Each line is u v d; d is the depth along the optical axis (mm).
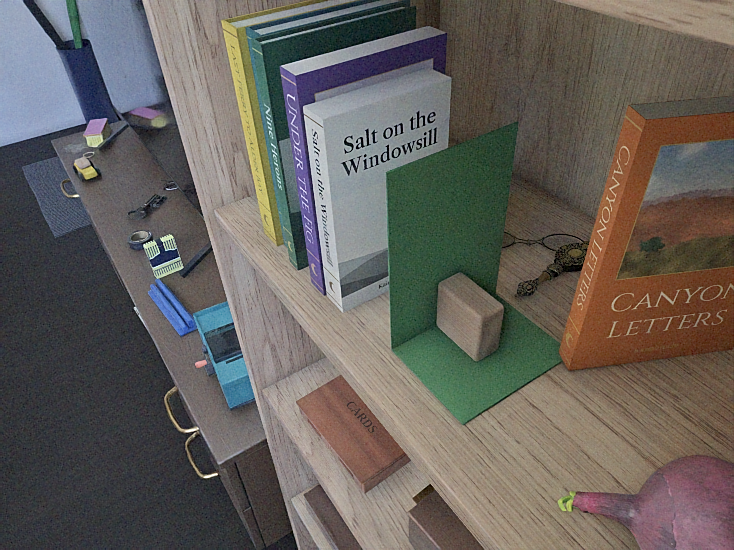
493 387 413
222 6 509
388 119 399
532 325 458
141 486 1488
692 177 320
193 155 568
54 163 2854
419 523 585
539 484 357
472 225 419
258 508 1123
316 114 375
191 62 519
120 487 1489
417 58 420
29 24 2823
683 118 295
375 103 385
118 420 1651
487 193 409
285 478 973
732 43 120
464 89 658
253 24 430
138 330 1929
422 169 359
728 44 121
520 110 598
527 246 540
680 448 372
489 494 354
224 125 570
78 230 2401
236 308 707
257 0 523
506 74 594
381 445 705
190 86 530
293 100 390
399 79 413
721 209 339
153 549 1361
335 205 414
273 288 530
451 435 387
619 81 488
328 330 468
